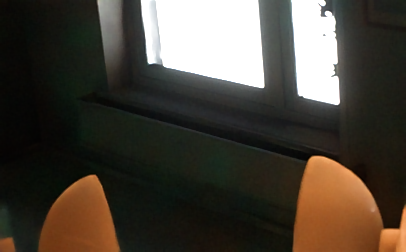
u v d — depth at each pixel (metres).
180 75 4.708
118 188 4.854
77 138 5.206
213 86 4.562
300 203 0.175
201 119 4.365
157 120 4.495
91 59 4.910
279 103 4.281
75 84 5.074
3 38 5.191
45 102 5.328
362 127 3.777
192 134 4.320
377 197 3.825
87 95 4.937
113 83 4.894
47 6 5.051
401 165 3.693
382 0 3.523
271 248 4.125
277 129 4.193
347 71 3.749
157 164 4.580
